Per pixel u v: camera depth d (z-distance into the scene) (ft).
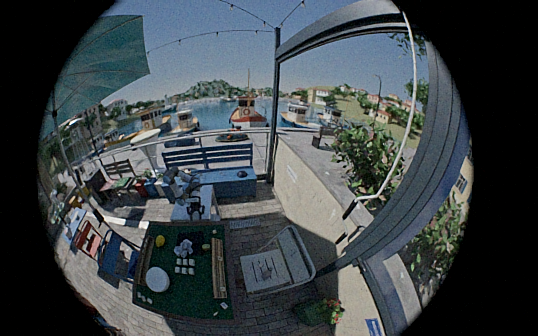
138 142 5.879
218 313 1.198
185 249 2.256
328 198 2.999
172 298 1.225
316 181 3.543
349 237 2.108
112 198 5.555
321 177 3.222
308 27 1.649
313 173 3.679
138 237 3.818
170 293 1.307
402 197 0.832
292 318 2.027
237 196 6.965
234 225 5.562
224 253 2.375
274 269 2.760
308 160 3.995
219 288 1.590
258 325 1.885
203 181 6.057
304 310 1.786
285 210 6.220
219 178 6.311
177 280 1.619
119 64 1.133
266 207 6.568
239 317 1.172
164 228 2.666
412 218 0.617
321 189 3.309
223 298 1.499
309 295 2.725
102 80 1.200
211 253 2.337
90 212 3.544
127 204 5.541
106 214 4.227
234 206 6.568
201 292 1.529
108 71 1.094
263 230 5.384
